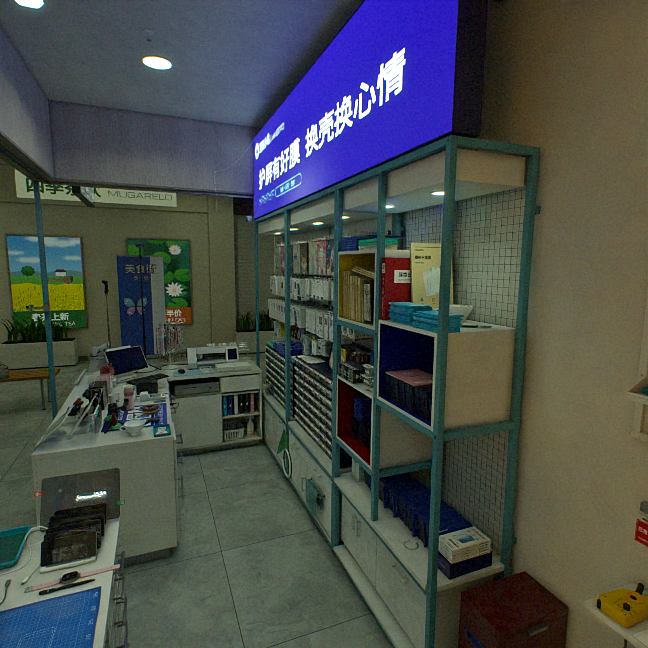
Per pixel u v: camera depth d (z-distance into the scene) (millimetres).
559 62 1619
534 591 1750
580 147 1554
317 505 3031
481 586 1773
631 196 1398
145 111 3894
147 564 2669
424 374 2052
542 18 1680
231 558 2727
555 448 1705
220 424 4221
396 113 1839
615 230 1450
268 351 4458
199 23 2470
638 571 1432
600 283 1505
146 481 2604
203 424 4158
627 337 1428
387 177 2001
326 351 3258
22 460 4064
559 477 1695
